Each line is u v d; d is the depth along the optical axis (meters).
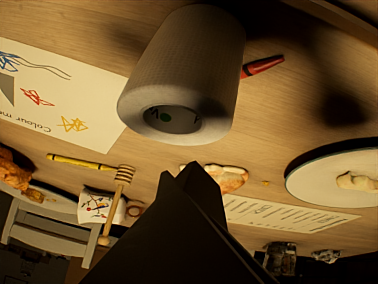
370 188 0.273
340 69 0.167
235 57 0.128
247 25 0.151
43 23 0.164
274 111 0.218
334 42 0.149
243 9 0.141
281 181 0.330
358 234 0.519
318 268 3.601
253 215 0.458
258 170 0.312
